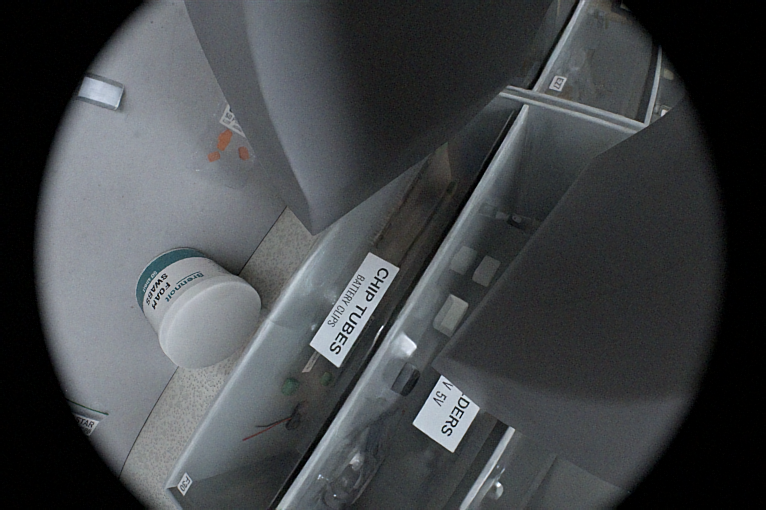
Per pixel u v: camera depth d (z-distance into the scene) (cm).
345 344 14.7
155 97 21.3
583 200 5.8
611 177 5.6
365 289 15.5
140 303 25.8
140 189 23.5
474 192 15.6
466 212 15.3
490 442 13.2
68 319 21.9
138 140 21.7
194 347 25.0
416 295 14.5
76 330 22.8
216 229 31.5
